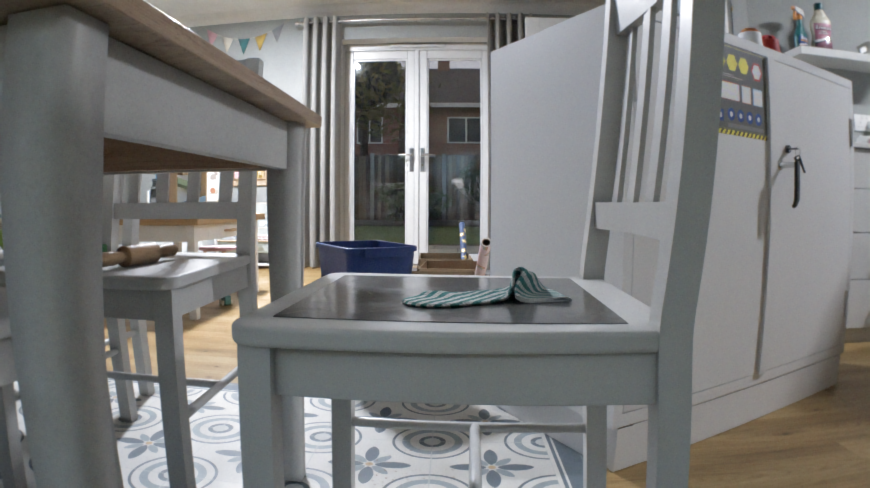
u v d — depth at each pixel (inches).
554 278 33.65
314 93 188.82
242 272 47.91
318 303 25.05
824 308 56.77
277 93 32.28
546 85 50.49
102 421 16.63
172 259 43.95
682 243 18.87
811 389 57.04
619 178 30.84
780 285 52.02
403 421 35.93
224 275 43.68
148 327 96.14
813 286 55.21
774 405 53.50
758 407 52.09
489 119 185.15
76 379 15.36
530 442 50.57
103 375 16.85
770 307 50.86
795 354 54.45
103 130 16.68
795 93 51.97
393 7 191.43
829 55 85.26
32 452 15.27
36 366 14.99
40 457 15.26
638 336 19.26
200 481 41.56
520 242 55.23
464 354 20.28
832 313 57.80
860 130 92.59
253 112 33.11
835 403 53.70
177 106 23.29
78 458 15.15
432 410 59.60
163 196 50.76
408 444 50.62
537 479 43.07
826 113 55.10
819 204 54.89
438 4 189.56
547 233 51.14
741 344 49.61
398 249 66.72
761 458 43.13
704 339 47.01
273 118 37.07
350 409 35.99
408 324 21.01
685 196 18.77
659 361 19.19
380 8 191.95
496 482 42.85
